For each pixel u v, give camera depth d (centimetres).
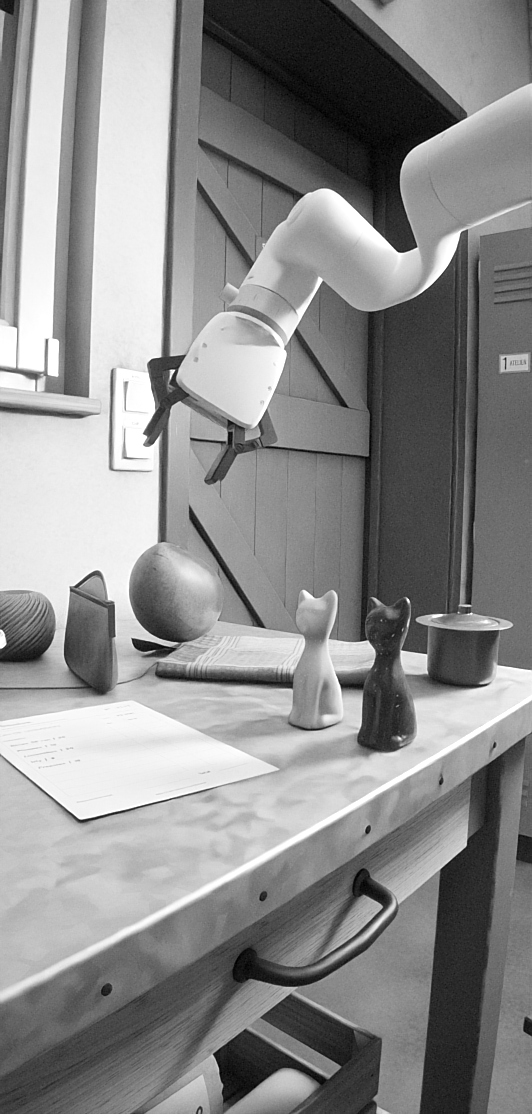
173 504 116.8
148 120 109.1
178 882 34.7
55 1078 30.9
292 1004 86.4
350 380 206.6
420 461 204.5
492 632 73.1
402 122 193.8
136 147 107.7
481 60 206.6
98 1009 29.0
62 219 105.3
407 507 207.6
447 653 73.3
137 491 112.6
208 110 153.6
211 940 34.5
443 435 199.8
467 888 75.8
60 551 102.1
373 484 212.8
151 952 31.4
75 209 105.7
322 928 47.9
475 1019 75.3
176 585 81.0
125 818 41.7
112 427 107.6
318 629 59.4
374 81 173.2
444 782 54.5
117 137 104.7
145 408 111.2
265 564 181.3
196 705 65.4
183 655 78.9
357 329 208.2
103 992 29.1
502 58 219.7
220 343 75.7
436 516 202.1
